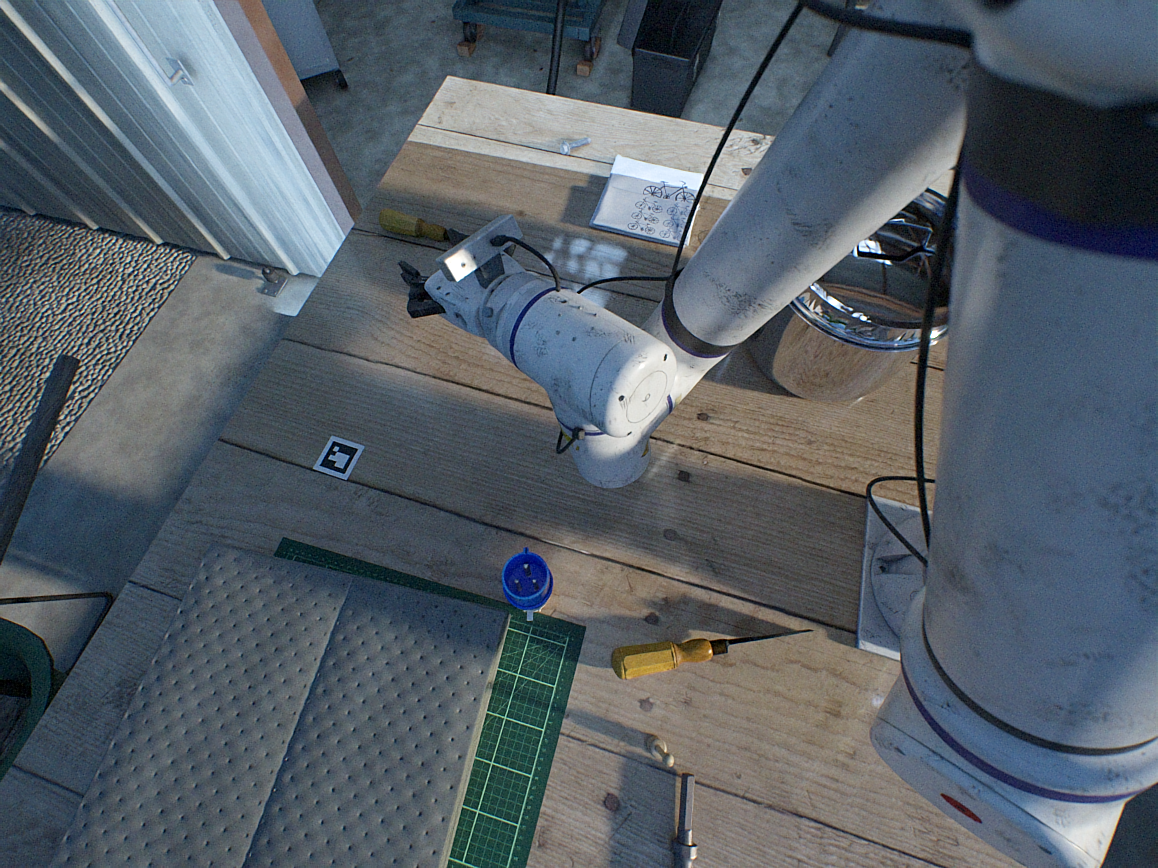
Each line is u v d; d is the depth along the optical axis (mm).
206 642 617
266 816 550
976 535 229
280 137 1379
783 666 659
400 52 2596
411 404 817
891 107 266
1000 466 191
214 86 1301
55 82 1438
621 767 616
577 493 755
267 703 590
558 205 987
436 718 582
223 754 570
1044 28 91
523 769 614
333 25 2696
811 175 322
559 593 698
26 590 1547
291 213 1679
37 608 1526
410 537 731
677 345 557
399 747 571
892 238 644
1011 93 123
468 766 591
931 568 308
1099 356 137
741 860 579
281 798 554
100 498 1662
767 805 599
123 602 700
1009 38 97
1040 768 325
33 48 1325
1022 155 126
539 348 481
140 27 1205
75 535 1614
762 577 704
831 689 647
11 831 598
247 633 621
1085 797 324
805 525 732
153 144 1557
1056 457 167
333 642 618
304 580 645
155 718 585
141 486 1677
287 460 781
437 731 577
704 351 542
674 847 570
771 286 416
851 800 600
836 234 348
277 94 1243
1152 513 158
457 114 1098
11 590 1548
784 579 702
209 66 1250
